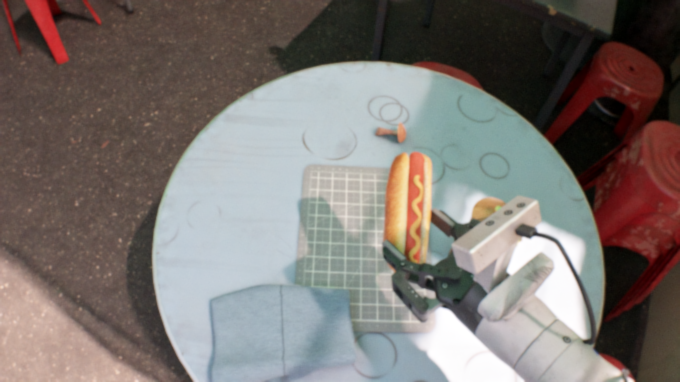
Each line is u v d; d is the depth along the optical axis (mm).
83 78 1955
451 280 474
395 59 2082
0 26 2175
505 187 818
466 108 921
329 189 796
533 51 2180
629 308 1322
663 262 1116
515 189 816
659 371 1191
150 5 2263
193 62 2024
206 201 776
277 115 888
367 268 718
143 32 2138
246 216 764
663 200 976
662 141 1050
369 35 2170
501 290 390
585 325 678
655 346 1276
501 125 900
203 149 836
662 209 992
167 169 1698
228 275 705
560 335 389
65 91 1908
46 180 1647
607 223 1125
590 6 1174
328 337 634
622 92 1442
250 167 818
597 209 1199
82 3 2278
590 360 369
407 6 2320
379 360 643
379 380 628
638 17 1605
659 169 998
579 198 812
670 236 1051
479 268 373
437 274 479
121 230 1549
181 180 797
